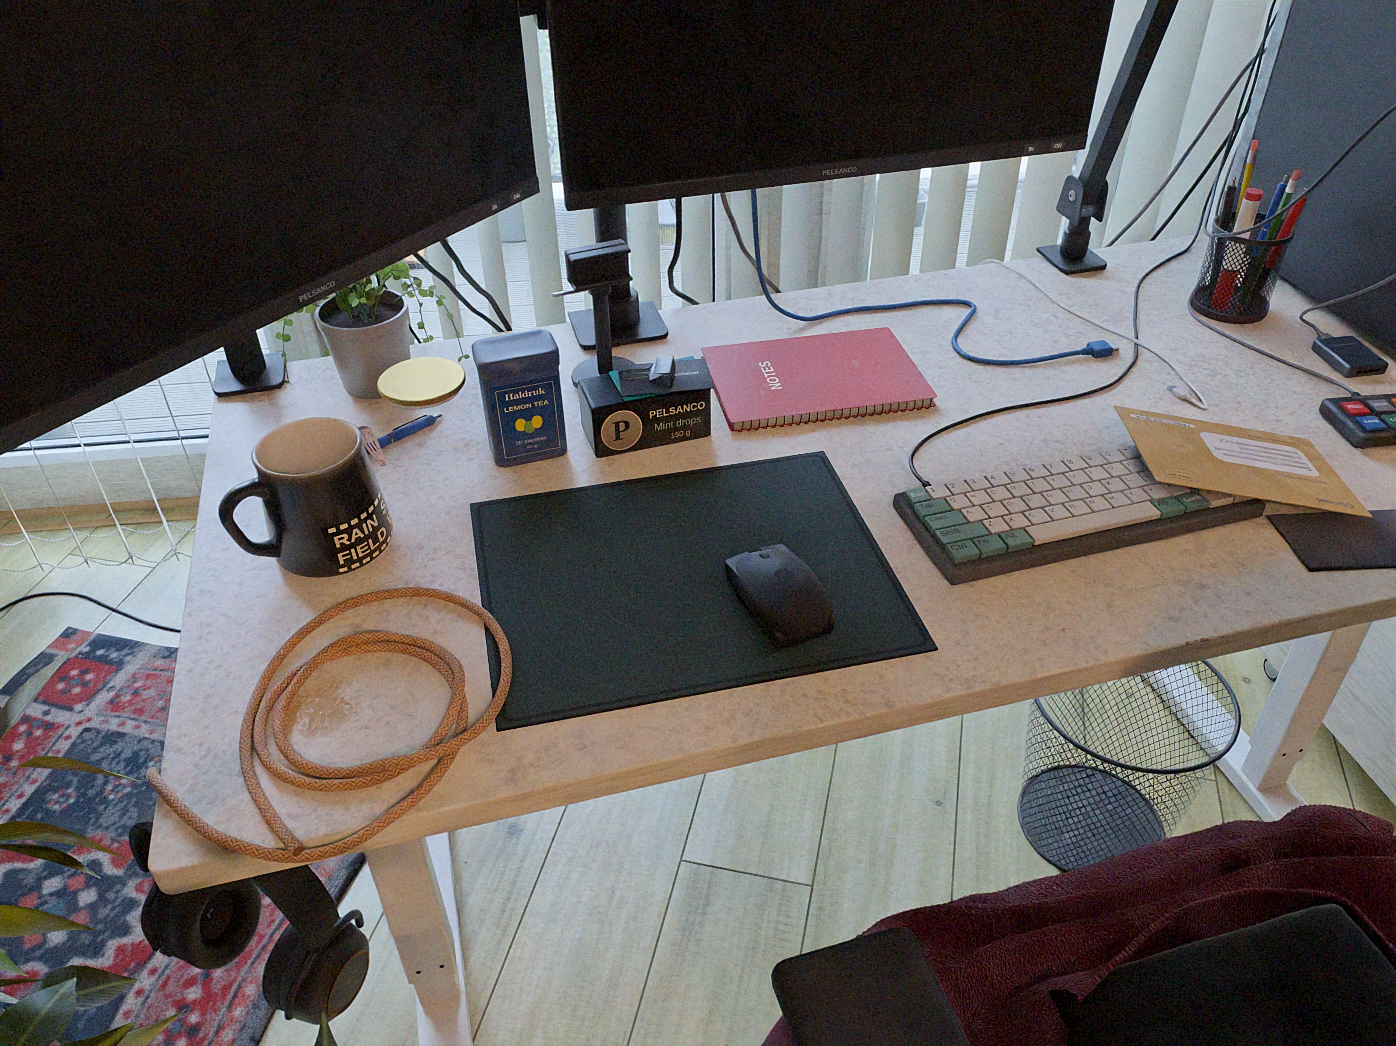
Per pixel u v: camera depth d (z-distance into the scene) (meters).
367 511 0.885
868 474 0.997
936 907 0.935
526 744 0.754
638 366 1.037
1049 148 1.107
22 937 1.491
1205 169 1.385
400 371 0.980
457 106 0.930
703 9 0.938
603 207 1.124
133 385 0.772
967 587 0.874
